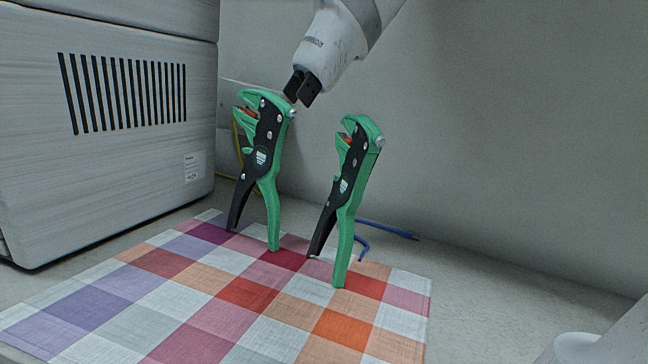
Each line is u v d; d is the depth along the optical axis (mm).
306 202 677
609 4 417
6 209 302
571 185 526
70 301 330
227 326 341
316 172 653
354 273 475
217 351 311
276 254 479
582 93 467
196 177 539
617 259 557
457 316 435
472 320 434
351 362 331
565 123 490
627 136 474
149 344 304
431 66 508
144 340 306
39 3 266
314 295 413
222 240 484
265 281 419
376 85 544
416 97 534
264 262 456
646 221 518
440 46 492
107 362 280
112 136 371
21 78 273
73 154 337
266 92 379
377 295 439
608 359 238
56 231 351
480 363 367
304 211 636
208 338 323
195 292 376
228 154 696
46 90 293
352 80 552
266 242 504
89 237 392
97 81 332
